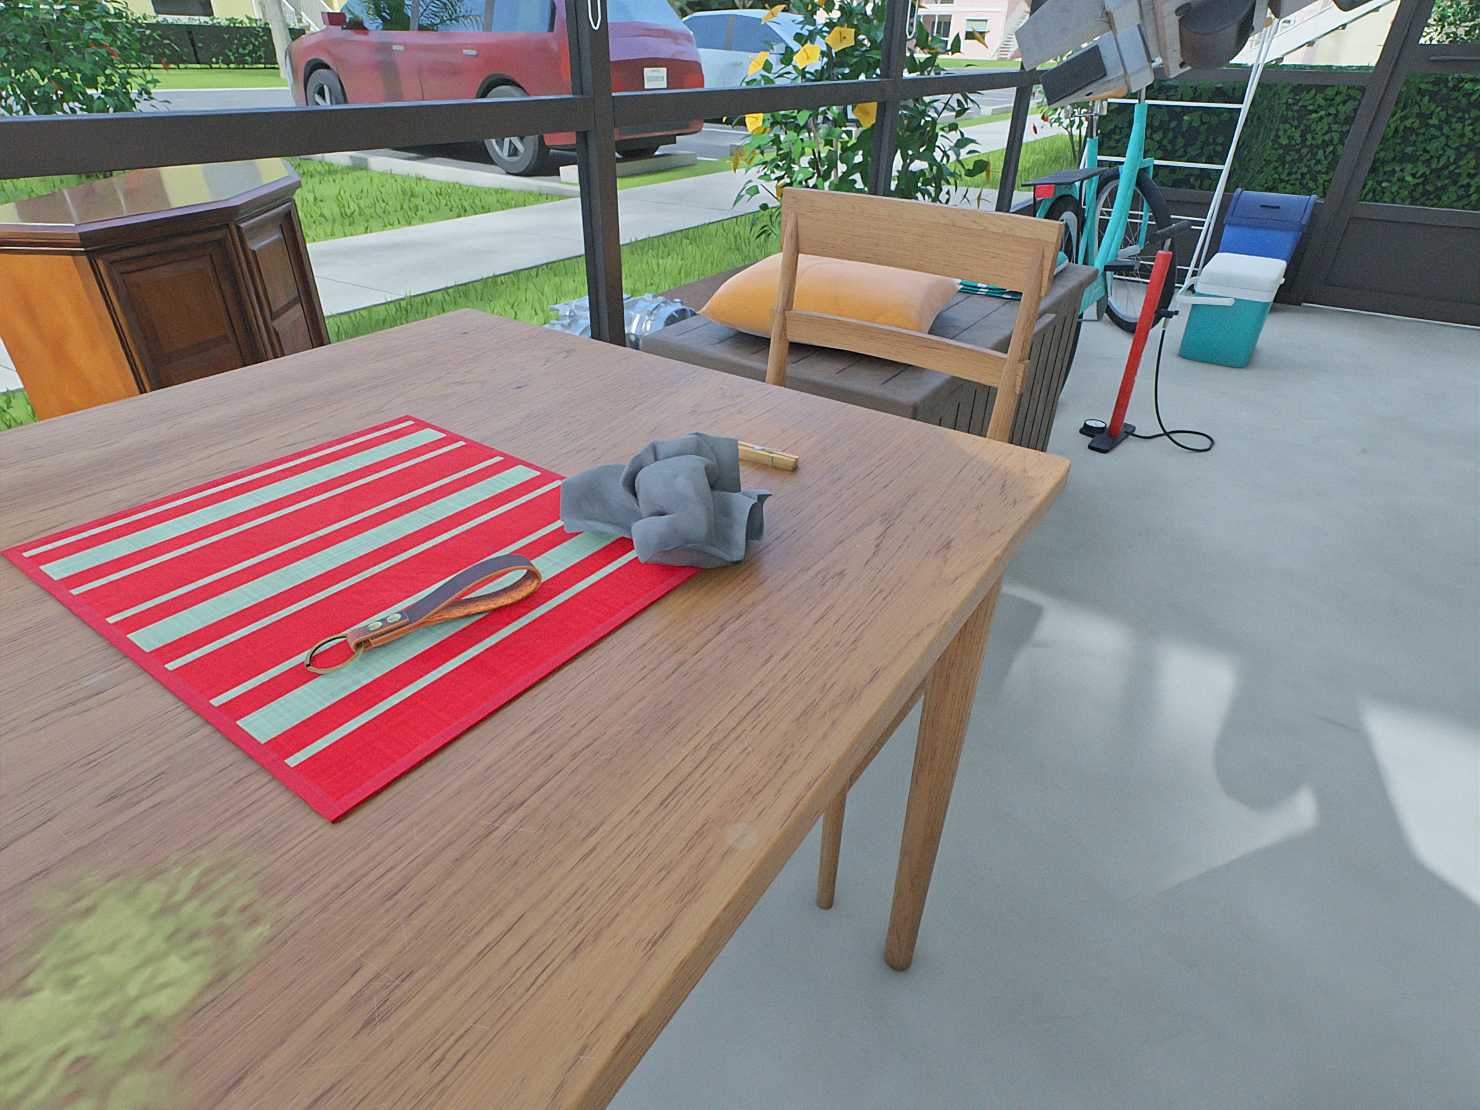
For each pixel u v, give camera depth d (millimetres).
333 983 329
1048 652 1703
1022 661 1676
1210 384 3079
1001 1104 980
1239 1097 996
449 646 502
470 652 498
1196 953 1149
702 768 428
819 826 1313
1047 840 1302
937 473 727
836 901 1200
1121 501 2276
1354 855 1297
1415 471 2480
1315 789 1409
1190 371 3197
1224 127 4106
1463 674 1680
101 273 1473
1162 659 1694
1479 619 1844
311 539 602
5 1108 291
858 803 1354
